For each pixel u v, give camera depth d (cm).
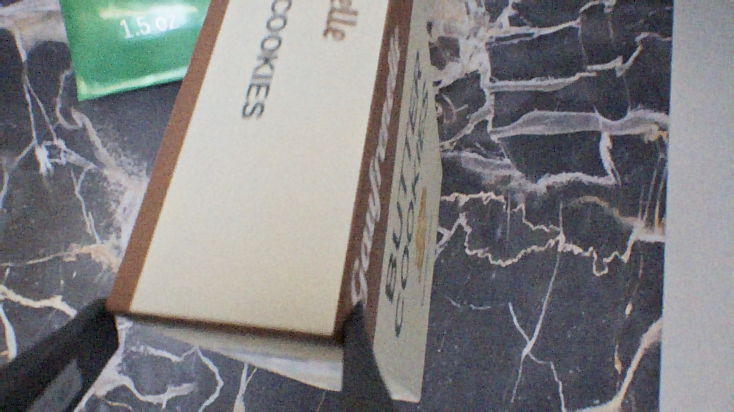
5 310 39.3
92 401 39.9
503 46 38.3
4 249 39.0
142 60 35.4
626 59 38.5
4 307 39.3
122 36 34.3
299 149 12.2
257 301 10.8
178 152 12.8
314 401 40.1
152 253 11.8
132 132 38.5
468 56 38.3
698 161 35.5
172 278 11.4
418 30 18.4
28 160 38.5
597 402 40.4
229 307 10.8
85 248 39.1
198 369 39.8
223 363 39.8
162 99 38.3
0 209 38.8
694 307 36.1
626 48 38.4
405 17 15.6
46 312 39.4
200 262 11.4
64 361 9.9
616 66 38.5
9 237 38.9
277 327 10.5
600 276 39.7
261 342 12.3
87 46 34.6
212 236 11.6
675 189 38.1
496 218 39.2
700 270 35.4
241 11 14.4
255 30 14.0
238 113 13.0
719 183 33.5
